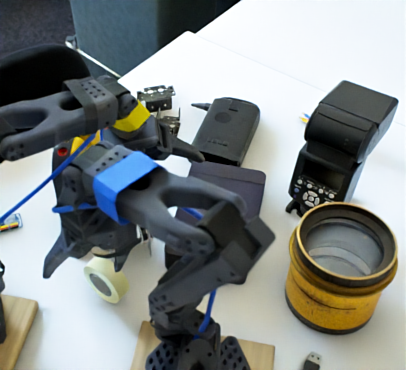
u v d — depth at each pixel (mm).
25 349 678
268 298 713
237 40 1085
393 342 671
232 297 715
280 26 1111
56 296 724
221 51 1054
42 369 661
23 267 754
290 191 773
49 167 872
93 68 1981
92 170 520
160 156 707
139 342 663
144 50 1700
